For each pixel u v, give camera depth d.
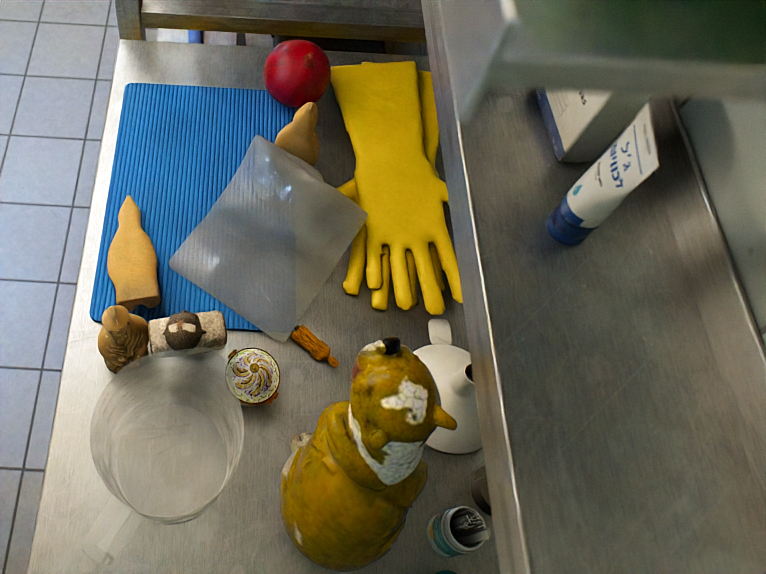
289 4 0.952
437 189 0.798
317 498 0.551
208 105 0.877
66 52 2.107
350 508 0.536
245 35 1.461
